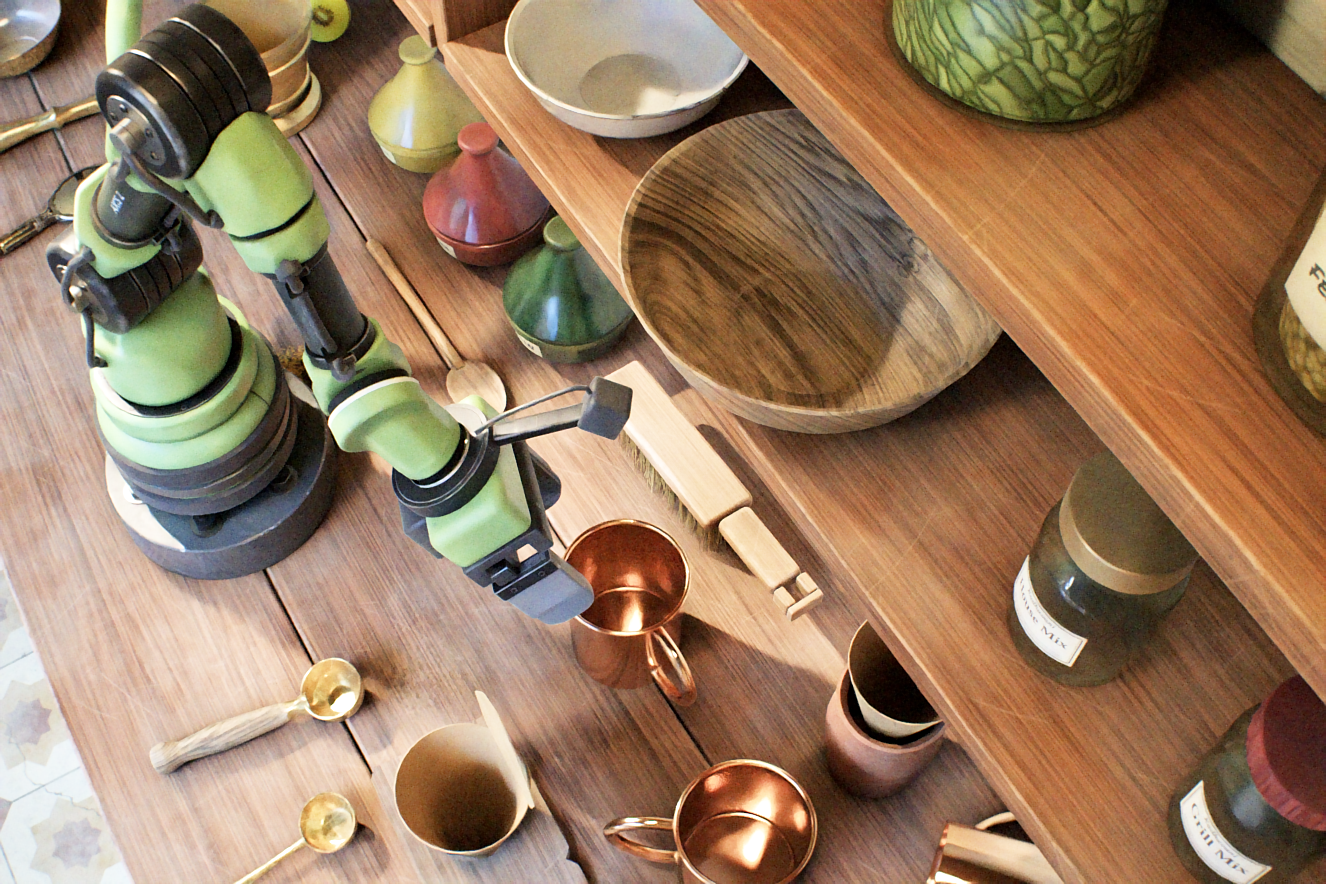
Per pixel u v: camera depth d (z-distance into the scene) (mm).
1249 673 632
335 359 721
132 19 963
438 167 1252
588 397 794
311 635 1039
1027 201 452
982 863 866
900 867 946
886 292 735
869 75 482
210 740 972
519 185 1166
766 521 1089
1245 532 387
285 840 956
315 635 1039
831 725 923
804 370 715
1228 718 620
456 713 1007
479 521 798
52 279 1221
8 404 1150
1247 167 462
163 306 896
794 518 693
